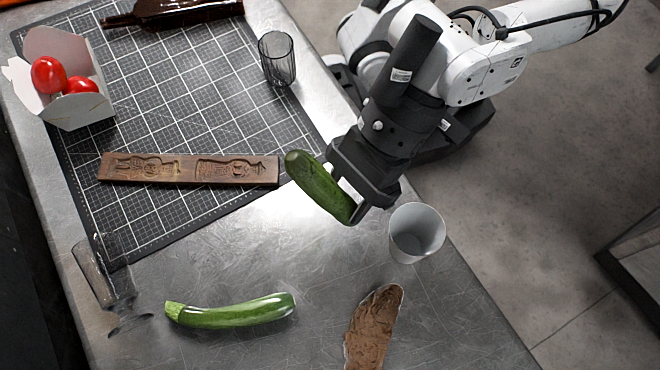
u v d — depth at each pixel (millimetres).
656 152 1849
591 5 540
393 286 726
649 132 1886
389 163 554
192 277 746
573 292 1623
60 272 752
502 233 1711
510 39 473
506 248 1688
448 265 755
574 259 1671
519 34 480
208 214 787
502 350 702
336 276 747
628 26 2111
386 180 565
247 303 696
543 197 1770
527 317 1588
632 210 1748
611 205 1756
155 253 762
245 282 743
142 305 728
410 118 504
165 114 868
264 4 984
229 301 731
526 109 1931
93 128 856
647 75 2001
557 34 532
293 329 714
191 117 866
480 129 1812
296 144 842
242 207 795
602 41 2077
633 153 1847
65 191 807
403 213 703
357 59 1288
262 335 710
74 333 877
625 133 1884
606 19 504
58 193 806
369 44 1264
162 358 697
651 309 1430
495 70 468
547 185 1790
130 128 856
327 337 709
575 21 533
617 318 1588
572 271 1654
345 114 872
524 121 1907
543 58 2039
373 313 713
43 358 739
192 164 809
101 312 724
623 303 1608
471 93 479
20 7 978
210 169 809
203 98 883
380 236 774
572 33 541
